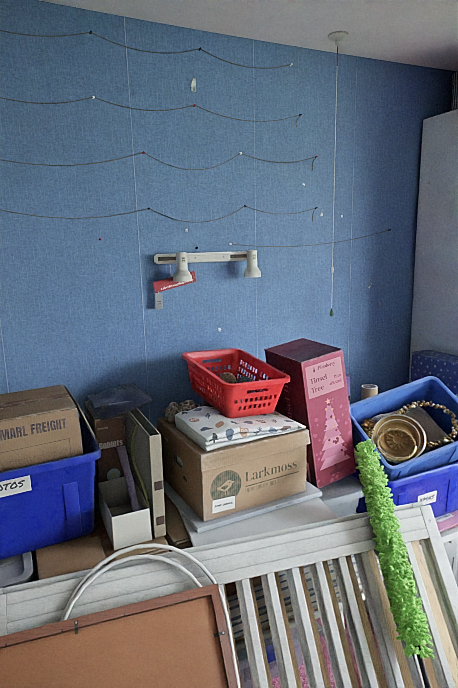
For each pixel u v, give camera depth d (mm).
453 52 2283
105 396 1924
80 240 1892
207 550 1516
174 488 1864
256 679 1439
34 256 1832
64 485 1569
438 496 2063
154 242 2016
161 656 1332
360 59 2288
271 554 1554
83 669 1285
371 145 2394
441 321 2499
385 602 1672
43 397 1675
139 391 1891
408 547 1671
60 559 1537
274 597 1512
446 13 1890
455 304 2415
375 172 2431
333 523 1661
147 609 1376
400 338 2689
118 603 1407
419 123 2495
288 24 1927
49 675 1266
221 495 1664
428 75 2468
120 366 2042
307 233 2323
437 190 2440
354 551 1619
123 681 1287
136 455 1757
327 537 1616
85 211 1882
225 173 2098
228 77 2035
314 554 1585
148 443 1578
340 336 2510
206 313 2169
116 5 1749
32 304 1857
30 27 1712
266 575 1536
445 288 2457
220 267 2161
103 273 1949
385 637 1544
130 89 1880
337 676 1492
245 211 2167
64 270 1885
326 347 1921
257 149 2143
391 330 2651
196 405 1948
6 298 1816
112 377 2035
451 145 2346
